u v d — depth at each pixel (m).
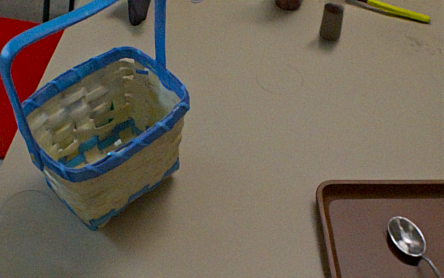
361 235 0.709
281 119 0.854
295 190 0.762
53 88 0.721
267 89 0.899
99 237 0.704
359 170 0.788
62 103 0.737
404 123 0.855
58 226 0.713
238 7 1.053
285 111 0.866
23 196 0.744
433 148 0.820
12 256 0.681
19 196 0.744
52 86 0.719
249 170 0.784
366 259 0.685
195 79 0.911
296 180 0.774
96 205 0.665
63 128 0.745
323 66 0.942
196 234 0.711
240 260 0.687
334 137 0.831
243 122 0.847
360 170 0.788
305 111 0.867
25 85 1.358
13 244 0.693
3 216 0.721
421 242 0.693
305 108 0.871
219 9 1.047
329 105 0.877
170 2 1.059
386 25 1.030
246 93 0.891
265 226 0.721
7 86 0.581
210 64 0.937
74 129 0.830
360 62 0.952
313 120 0.854
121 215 0.728
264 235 0.712
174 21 1.018
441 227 0.718
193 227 0.718
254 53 0.960
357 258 0.686
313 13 1.047
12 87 0.574
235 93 0.890
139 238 0.705
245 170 0.784
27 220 0.718
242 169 0.785
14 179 0.763
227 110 0.864
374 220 0.725
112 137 0.796
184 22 1.016
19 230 0.707
